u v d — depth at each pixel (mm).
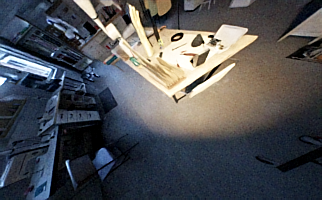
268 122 823
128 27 989
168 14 2770
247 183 724
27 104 1483
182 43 610
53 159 880
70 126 1481
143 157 1177
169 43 678
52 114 1338
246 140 834
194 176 880
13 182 715
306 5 1129
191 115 1147
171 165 1003
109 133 1634
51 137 1045
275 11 1277
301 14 1109
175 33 703
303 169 644
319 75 815
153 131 1277
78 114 1596
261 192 678
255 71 1052
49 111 1449
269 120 826
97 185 1244
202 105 1143
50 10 2371
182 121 1163
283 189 644
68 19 2671
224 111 1011
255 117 877
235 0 1551
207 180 829
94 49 2464
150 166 1092
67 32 2036
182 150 1020
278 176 676
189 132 1071
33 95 1679
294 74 892
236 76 1119
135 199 1009
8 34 2344
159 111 1380
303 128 724
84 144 1578
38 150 950
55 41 2789
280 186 654
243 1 1497
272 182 676
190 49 551
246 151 803
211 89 1183
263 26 1256
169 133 1168
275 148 740
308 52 898
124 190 1100
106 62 1923
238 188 732
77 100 1988
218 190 774
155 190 966
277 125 791
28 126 1261
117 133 1551
